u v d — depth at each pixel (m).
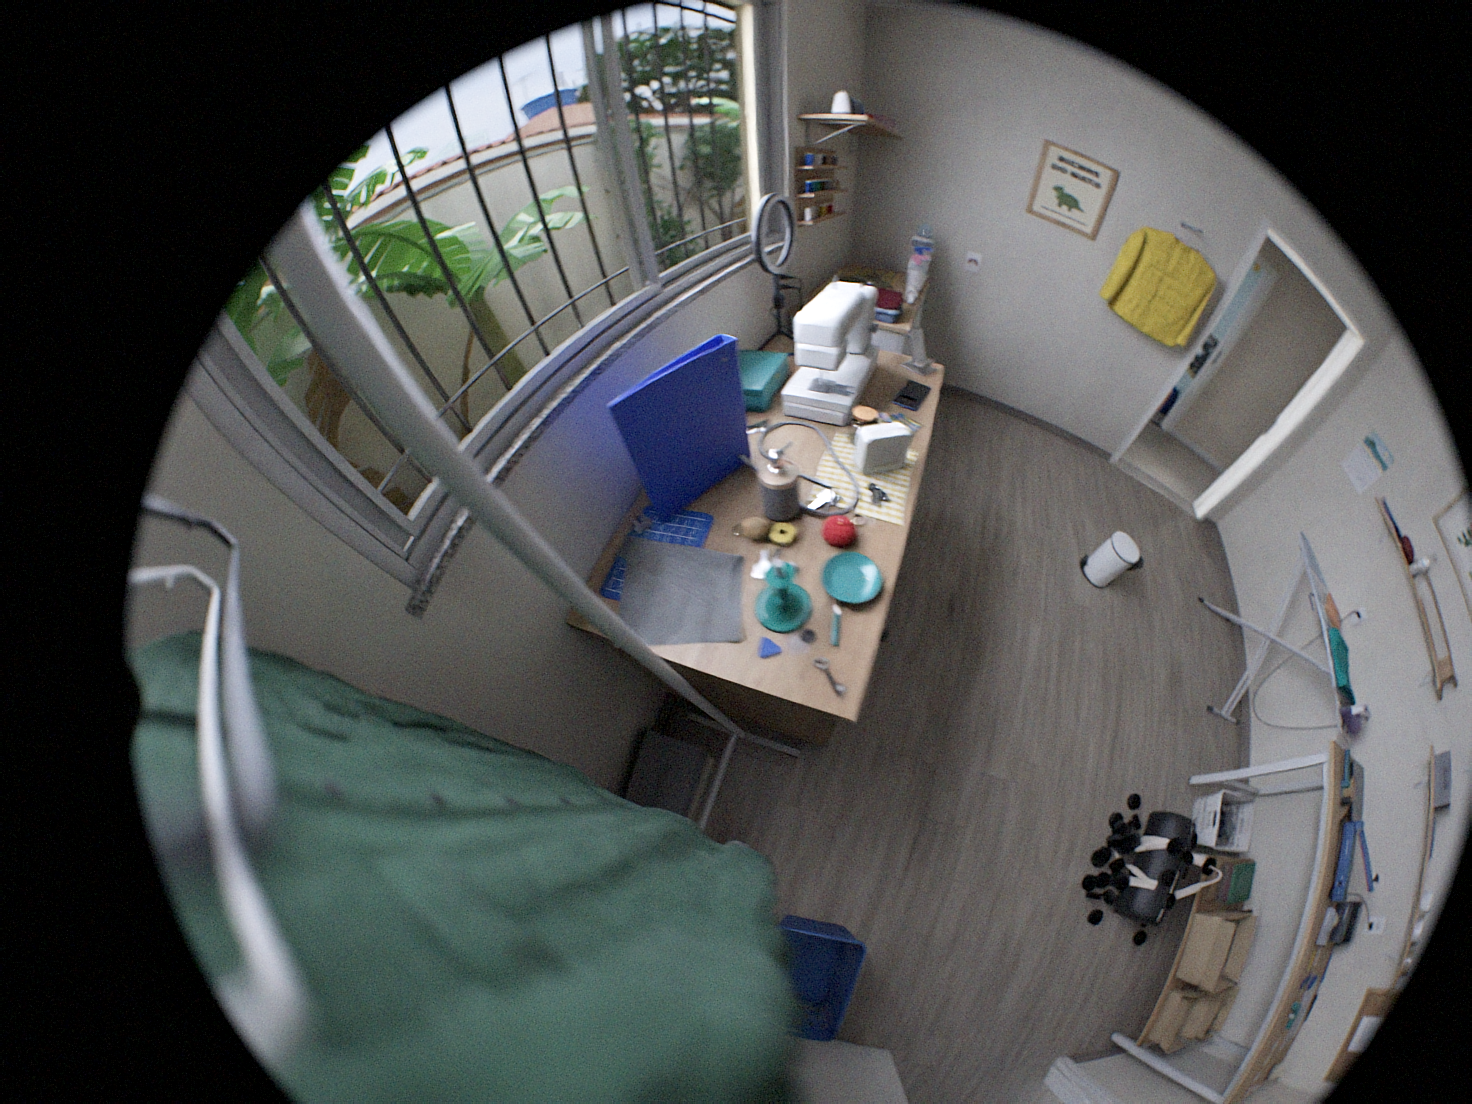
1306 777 0.760
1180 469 2.025
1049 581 1.602
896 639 1.502
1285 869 0.690
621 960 0.149
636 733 1.191
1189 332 0.777
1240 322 0.809
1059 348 1.415
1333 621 0.622
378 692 0.310
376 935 0.056
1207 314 0.663
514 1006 0.076
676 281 0.565
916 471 0.820
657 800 1.090
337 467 0.174
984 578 1.597
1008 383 1.795
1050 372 1.588
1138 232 0.501
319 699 0.161
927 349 1.793
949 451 1.851
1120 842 1.165
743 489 0.796
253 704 0.069
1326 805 0.432
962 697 1.430
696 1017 0.110
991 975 1.074
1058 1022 0.955
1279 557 1.140
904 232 1.108
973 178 0.678
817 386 0.814
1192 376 1.726
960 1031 0.990
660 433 0.581
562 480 0.563
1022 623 1.531
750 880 0.380
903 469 0.820
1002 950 1.109
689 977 0.142
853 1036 1.005
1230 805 1.181
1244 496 1.410
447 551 0.369
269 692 0.098
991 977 1.071
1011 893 1.186
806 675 0.667
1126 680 1.451
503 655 0.559
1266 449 1.022
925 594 1.565
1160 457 2.039
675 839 0.428
